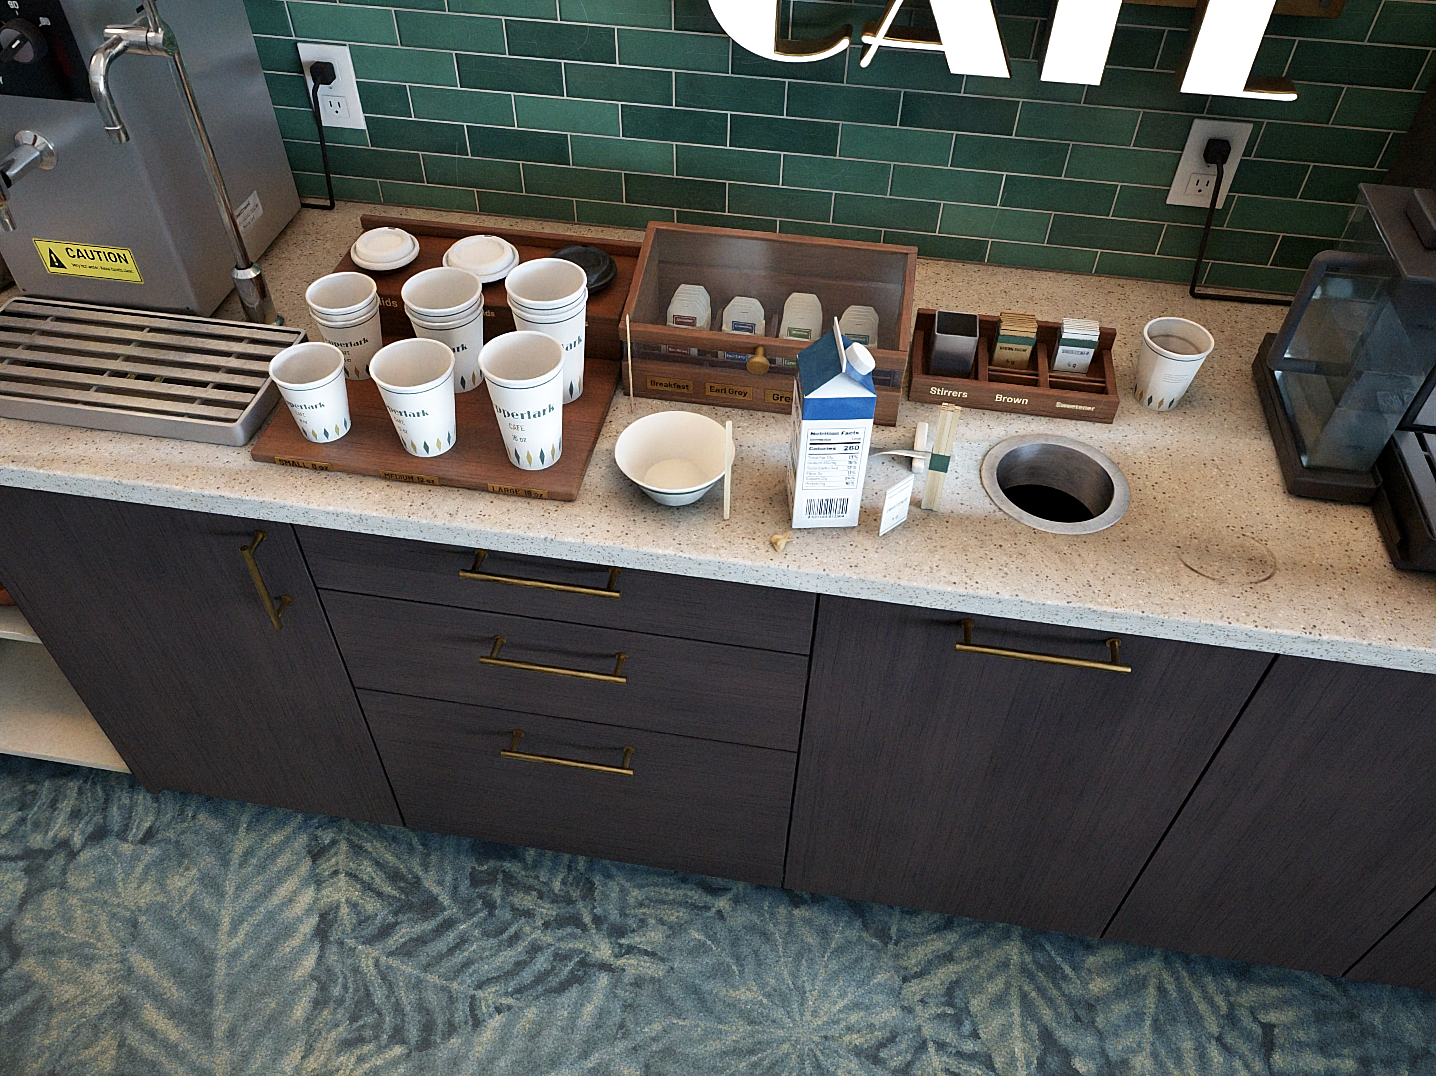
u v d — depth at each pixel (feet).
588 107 4.883
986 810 4.906
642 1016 5.617
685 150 4.955
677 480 4.032
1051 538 3.881
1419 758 4.165
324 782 5.736
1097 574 3.764
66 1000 5.628
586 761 4.963
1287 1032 5.610
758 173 4.977
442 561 4.271
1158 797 4.622
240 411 4.125
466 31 4.727
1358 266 3.683
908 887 5.526
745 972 5.782
